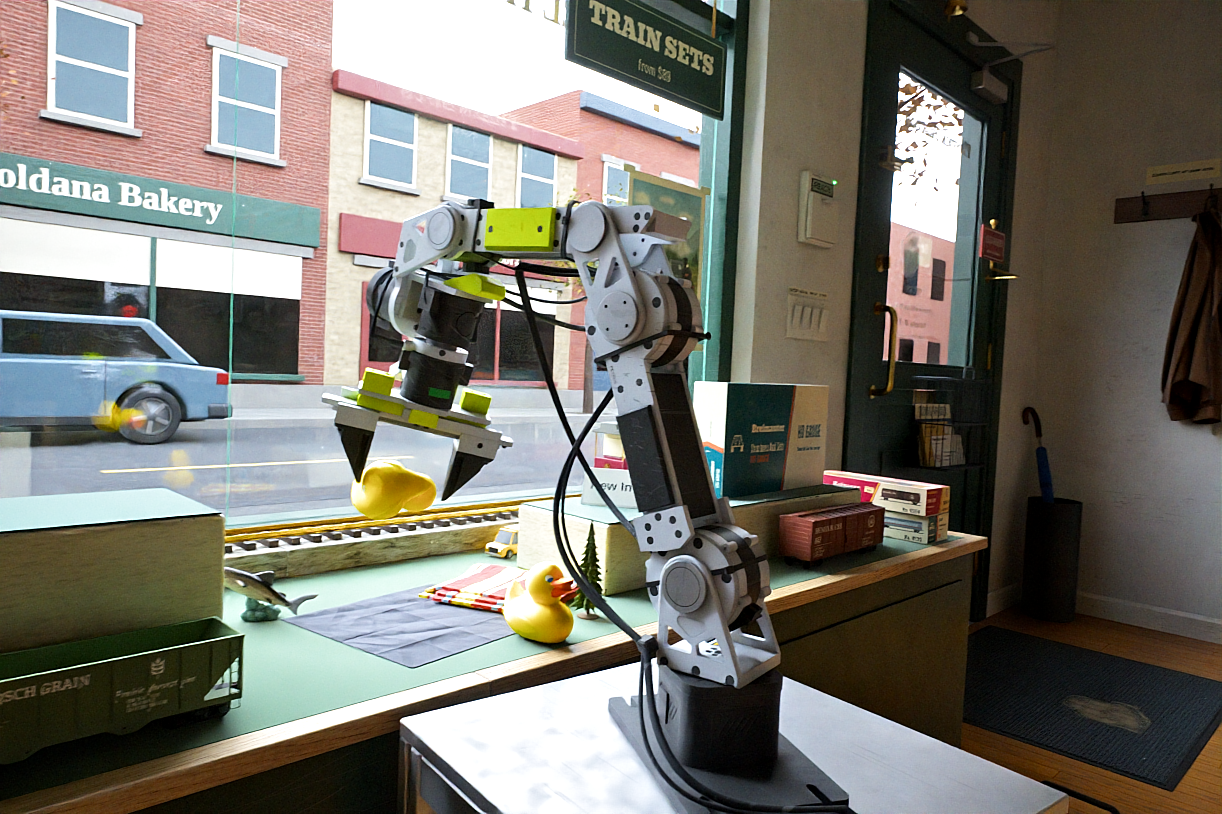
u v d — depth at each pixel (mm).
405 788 716
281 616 982
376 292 890
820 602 1284
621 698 765
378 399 852
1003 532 3420
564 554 750
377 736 750
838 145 2328
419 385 846
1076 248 3458
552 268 830
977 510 3216
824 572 1327
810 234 2185
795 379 2251
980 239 2796
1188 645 3065
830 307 2354
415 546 1297
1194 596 3166
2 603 657
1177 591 3205
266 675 799
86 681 616
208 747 649
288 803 694
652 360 695
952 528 3073
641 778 636
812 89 2218
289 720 702
